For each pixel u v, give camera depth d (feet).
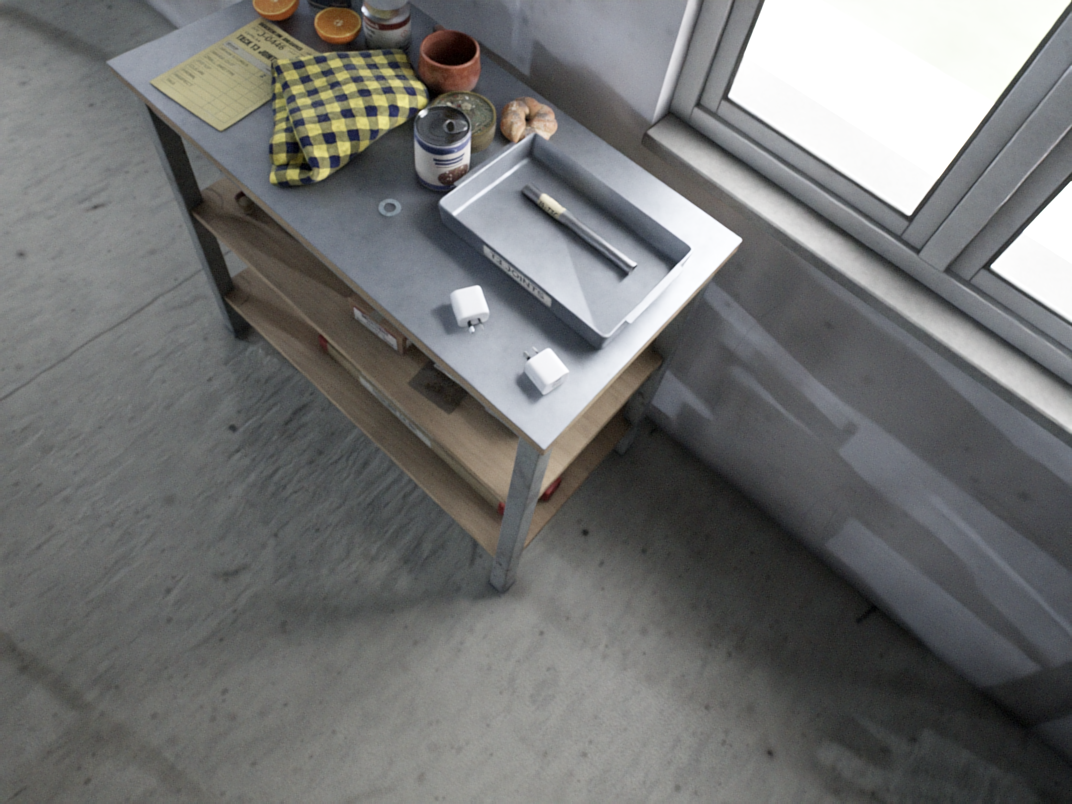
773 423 5.053
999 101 3.151
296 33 4.284
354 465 5.500
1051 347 3.589
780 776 4.801
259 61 4.110
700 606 5.311
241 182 3.670
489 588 5.168
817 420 4.743
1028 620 4.534
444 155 3.595
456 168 3.698
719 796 4.691
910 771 4.928
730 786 4.729
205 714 4.530
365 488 5.420
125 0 7.846
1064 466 3.730
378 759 4.534
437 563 5.208
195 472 5.305
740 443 5.438
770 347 4.638
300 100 3.822
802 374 4.589
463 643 4.954
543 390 3.205
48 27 7.470
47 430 5.313
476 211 3.749
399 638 4.914
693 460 5.922
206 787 4.337
